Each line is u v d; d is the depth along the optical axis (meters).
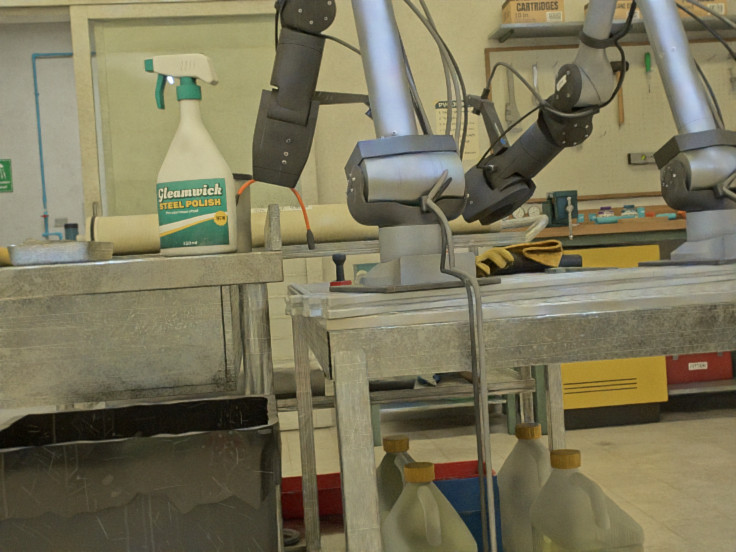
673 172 1.168
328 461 3.880
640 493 3.112
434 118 4.710
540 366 4.133
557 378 2.133
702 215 1.171
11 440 1.078
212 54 4.581
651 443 3.849
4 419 5.581
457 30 4.717
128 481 0.934
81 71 4.458
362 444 0.893
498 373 2.515
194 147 1.248
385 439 1.689
